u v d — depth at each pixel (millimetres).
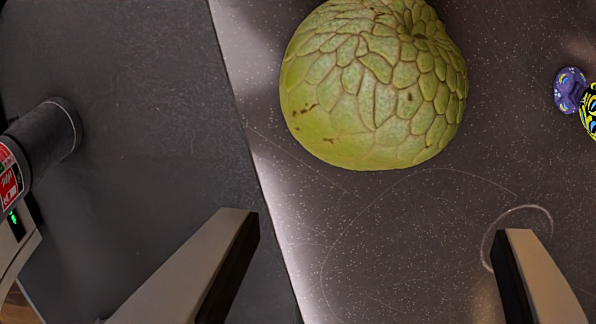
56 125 1121
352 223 325
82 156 1313
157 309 59
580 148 289
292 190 314
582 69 259
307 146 228
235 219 84
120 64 1173
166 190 1356
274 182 312
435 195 312
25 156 944
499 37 257
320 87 192
